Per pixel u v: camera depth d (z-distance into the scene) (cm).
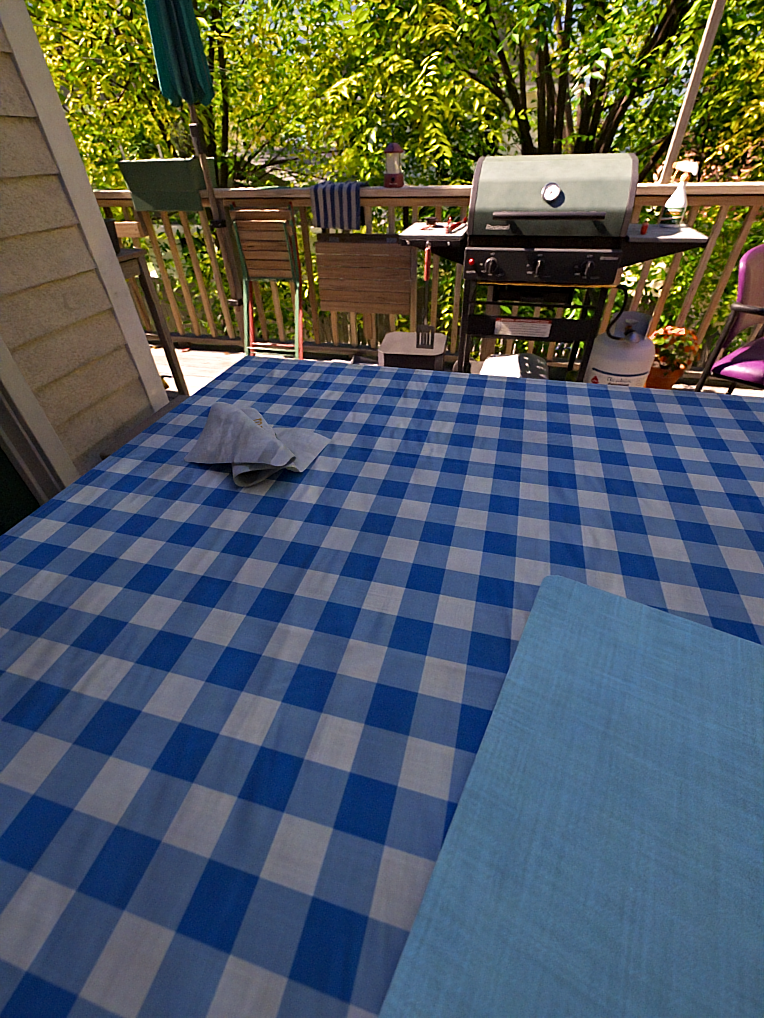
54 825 24.2
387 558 39.1
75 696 29.9
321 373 71.1
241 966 19.8
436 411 60.1
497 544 40.1
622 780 24.9
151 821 24.2
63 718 28.7
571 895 21.2
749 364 175.3
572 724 27.3
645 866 21.9
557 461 50.1
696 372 264.2
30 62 109.8
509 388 65.1
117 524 43.6
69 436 135.7
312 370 72.1
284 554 39.8
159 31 218.5
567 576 36.9
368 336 301.4
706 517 42.2
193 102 233.1
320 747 26.9
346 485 47.6
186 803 24.8
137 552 40.4
